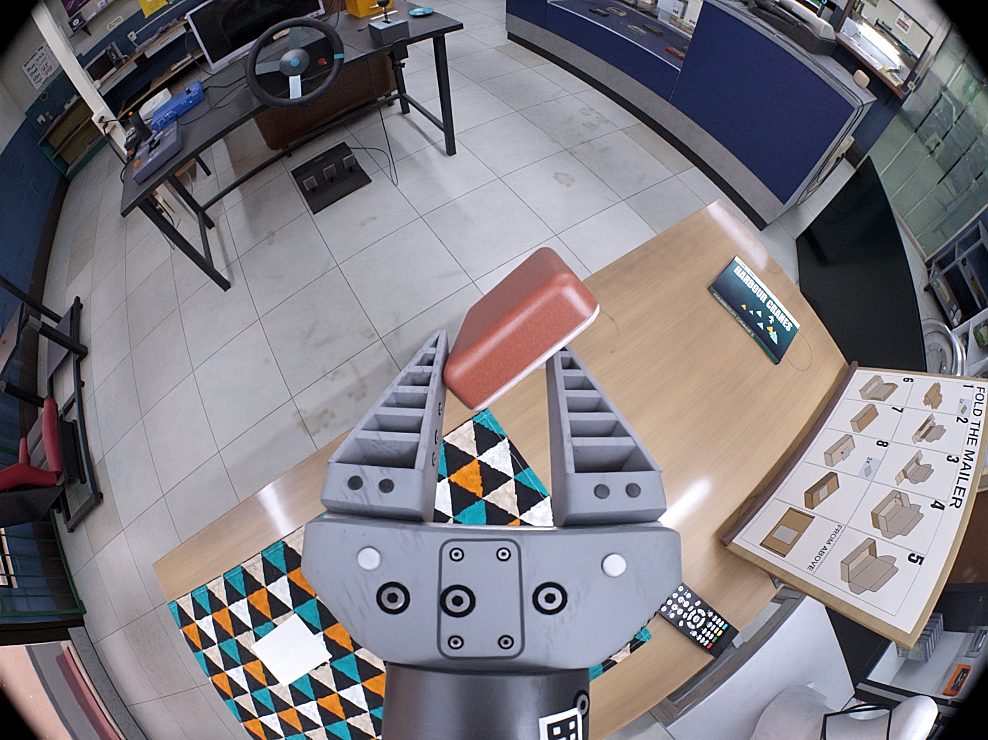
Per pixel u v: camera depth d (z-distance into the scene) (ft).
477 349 0.434
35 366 4.586
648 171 5.473
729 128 4.391
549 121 5.849
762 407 1.630
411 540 0.294
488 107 5.995
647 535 0.295
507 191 5.297
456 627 0.247
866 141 5.207
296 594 1.392
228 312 4.800
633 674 1.270
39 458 3.049
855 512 0.986
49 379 4.302
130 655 3.044
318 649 1.307
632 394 1.667
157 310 4.884
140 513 3.868
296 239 5.138
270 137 5.028
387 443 0.388
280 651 1.291
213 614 1.327
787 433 1.583
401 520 0.357
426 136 5.749
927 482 0.751
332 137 5.874
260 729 1.118
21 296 3.372
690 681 3.211
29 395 3.697
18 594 1.788
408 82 6.385
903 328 2.284
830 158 3.442
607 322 1.774
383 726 0.210
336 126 5.398
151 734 2.472
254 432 4.269
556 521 0.387
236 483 4.068
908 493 0.810
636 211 5.189
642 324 1.770
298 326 4.693
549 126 5.800
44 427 3.014
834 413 1.504
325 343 4.611
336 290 4.839
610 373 1.699
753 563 1.196
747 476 1.531
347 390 4.422
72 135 5.813
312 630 1.339
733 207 5.287
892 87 3.098
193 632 1.278
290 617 1.351
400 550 0.288
